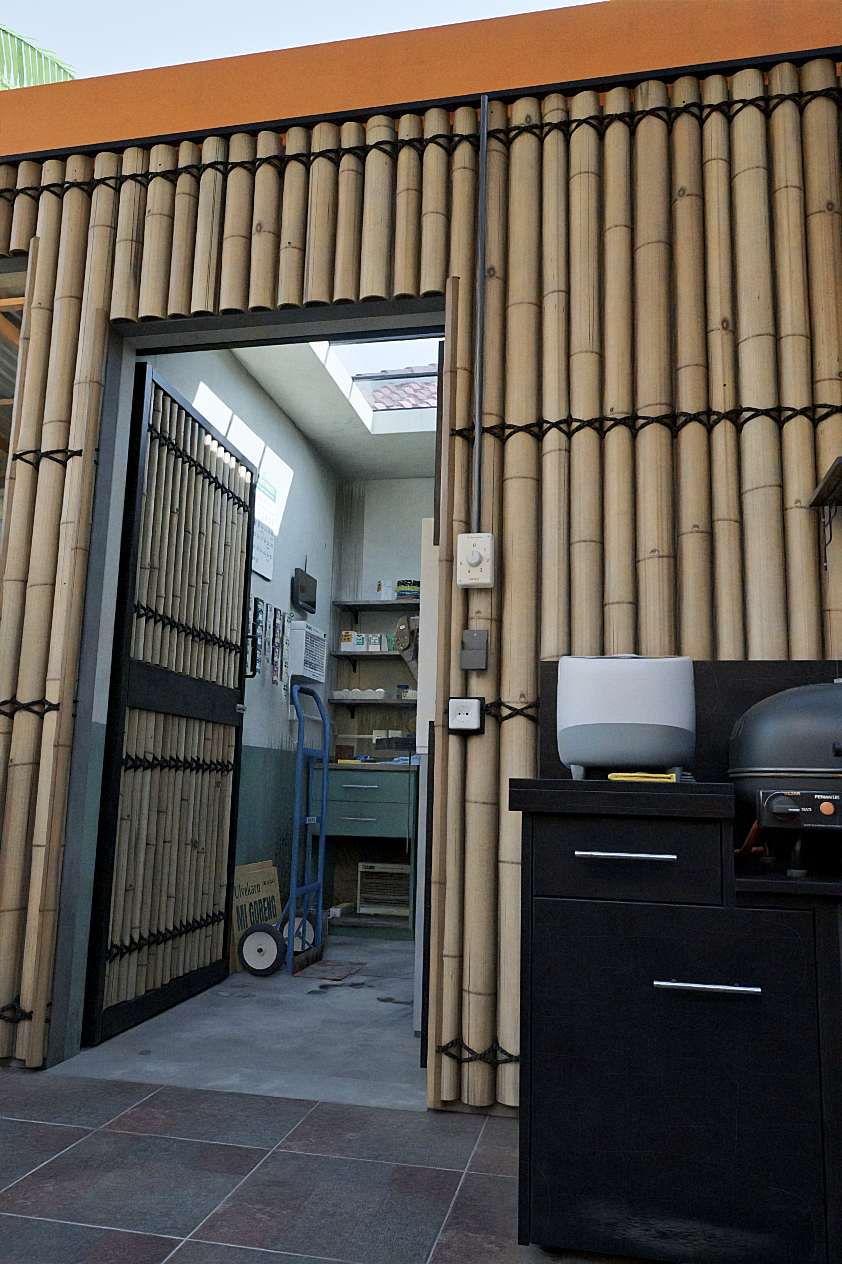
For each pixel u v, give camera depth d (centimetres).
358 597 534.3
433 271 249.1
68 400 269.0
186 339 280.0
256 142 271.3
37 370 271.5
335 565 527.4
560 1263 149.3
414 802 463.4
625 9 253.3
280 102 271.8
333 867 506.7
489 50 260.0
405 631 339.2
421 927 285.6
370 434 473.5
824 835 200.4
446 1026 216.9
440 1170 184.2
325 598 509.0
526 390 238.4
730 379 228.6
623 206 241.3
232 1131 201.7
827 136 232.6
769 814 153.7
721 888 151.0
